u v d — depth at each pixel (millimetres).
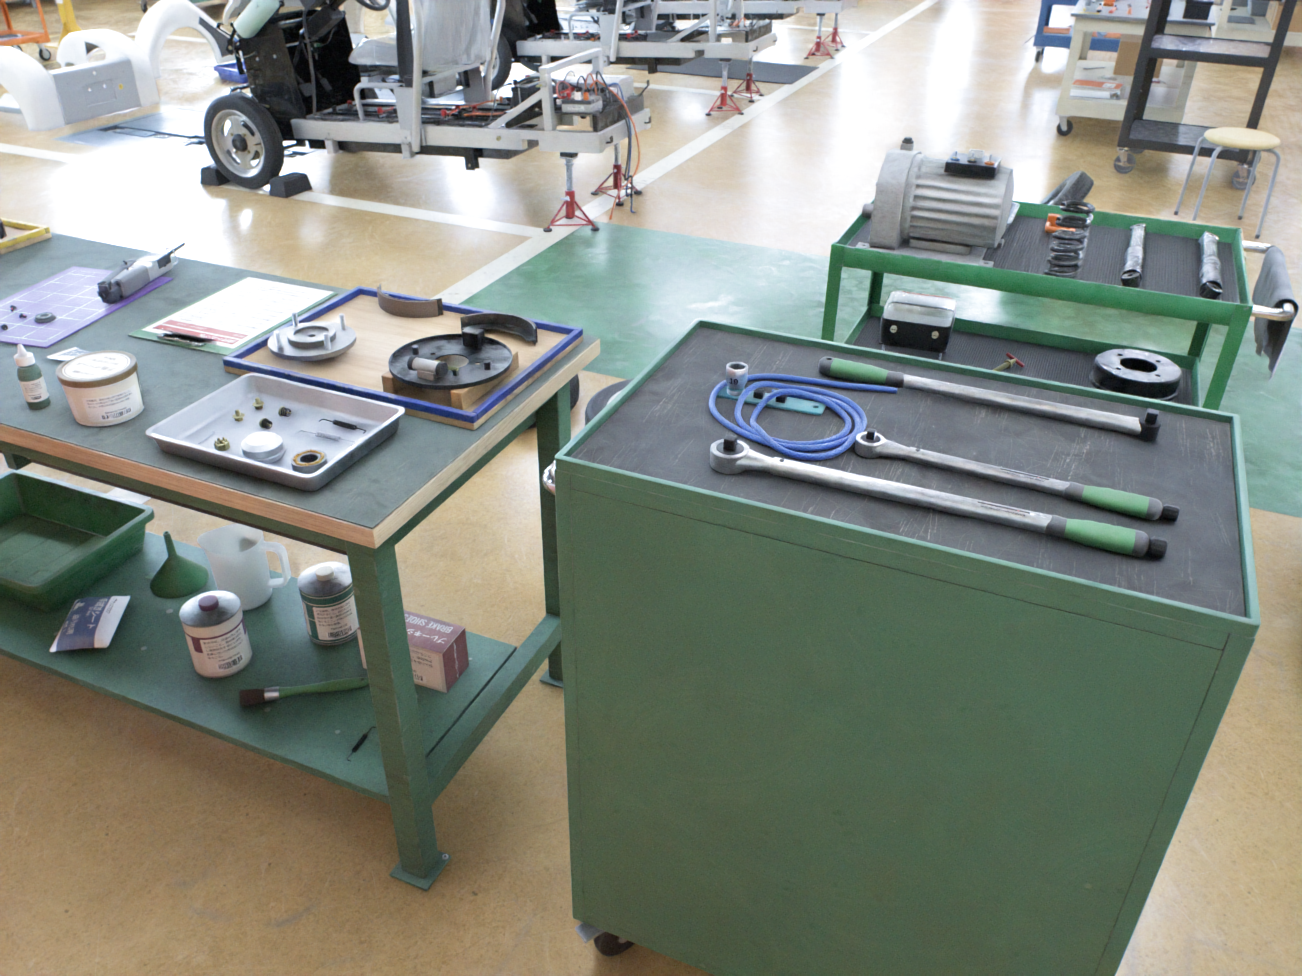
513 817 1992
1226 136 4875
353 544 1491
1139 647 1026
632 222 5085
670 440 1267
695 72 8336
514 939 1772
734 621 1220
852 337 2666
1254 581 1023
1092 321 4105
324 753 1869
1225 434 1300
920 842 1273
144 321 1976
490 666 2071
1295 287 4458
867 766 1247
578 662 1362
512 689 2043
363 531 1408
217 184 5493
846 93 7760
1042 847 1199
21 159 5897
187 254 4613
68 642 2073
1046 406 1319
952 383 1367
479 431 1630
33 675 2307
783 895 1424
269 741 1892
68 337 1909
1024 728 1128
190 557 2367
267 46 5226
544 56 7426
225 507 1594
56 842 1928
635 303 4197
